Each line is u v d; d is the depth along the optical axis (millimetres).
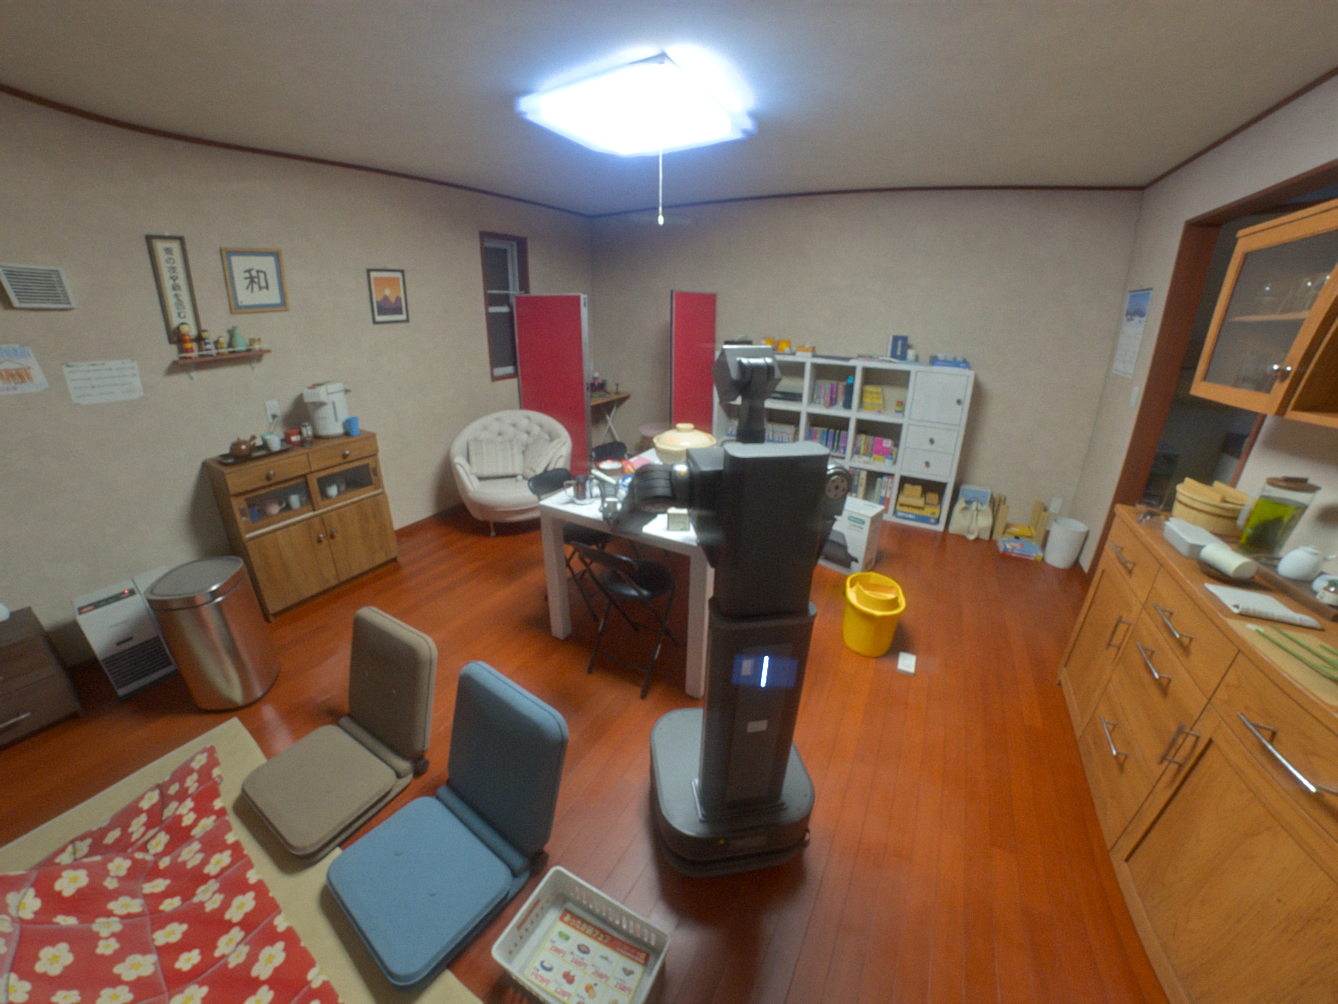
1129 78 1334
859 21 1229
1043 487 3098
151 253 1750
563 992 915
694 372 3601
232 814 1243
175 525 2026
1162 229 2094
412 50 1369
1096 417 2807
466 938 991
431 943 931
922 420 3157
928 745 1583
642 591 1821
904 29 1242
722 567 931
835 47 1389
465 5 1161
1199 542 1126
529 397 3970
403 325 2975
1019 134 1902
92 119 1523
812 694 1860
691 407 3669
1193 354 2417
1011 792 1363
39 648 1400
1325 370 904
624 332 4551
